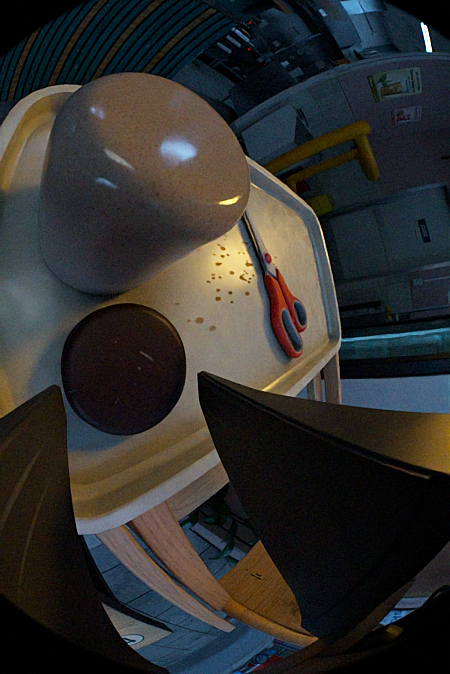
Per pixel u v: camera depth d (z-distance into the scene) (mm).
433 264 1655
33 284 69
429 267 1696
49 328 75
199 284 150
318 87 946
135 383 92
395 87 678
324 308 368
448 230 1488
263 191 247
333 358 354
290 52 1449
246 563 207
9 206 54
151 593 496
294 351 227
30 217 65
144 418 93
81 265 63
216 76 1575
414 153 1369
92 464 79
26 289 67
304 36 1007
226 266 175
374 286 2198
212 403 61
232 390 52
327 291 373
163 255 62
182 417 127
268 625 76
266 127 1374
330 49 1191
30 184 61
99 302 96
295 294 274
